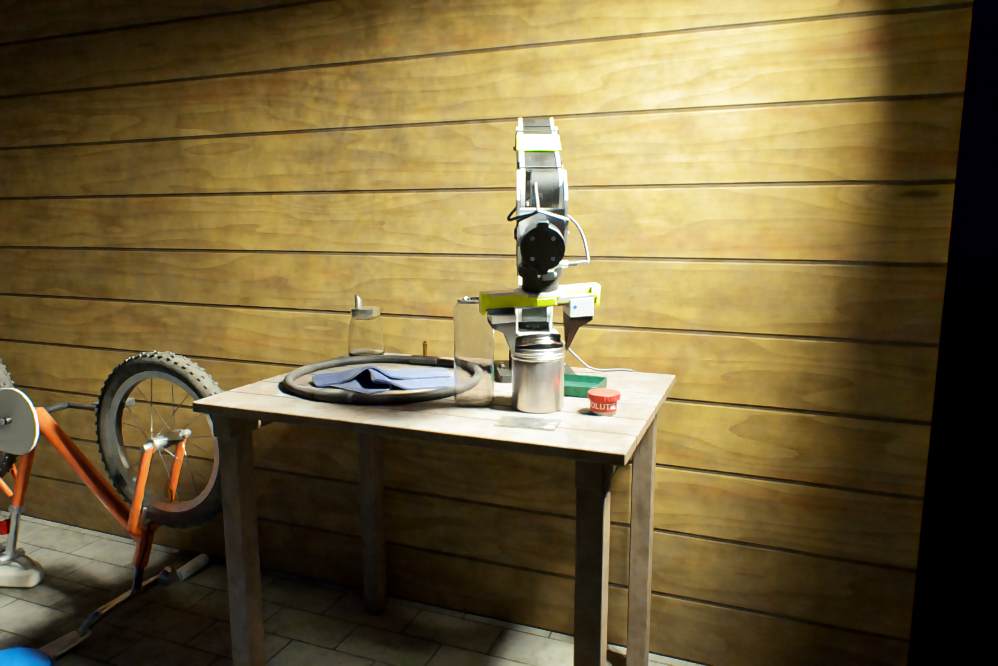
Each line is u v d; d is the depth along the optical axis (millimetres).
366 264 1600
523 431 982
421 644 1518
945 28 1136
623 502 1458
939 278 1191
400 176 1535
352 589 1745
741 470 1360
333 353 1669
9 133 1960
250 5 1611
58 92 1869
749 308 1310
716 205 1305
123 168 1825
